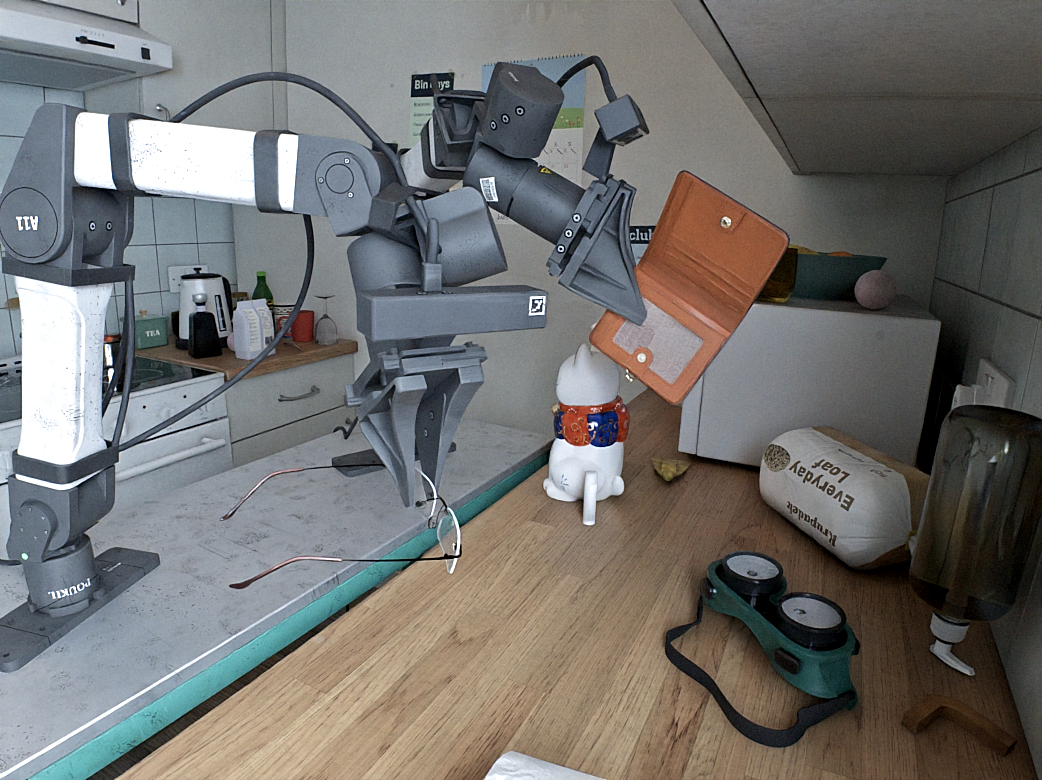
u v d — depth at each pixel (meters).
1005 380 0.617
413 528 0.762
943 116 0.611
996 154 0.785
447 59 1.619
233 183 0.441
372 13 1.693
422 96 1.676
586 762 0.418
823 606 0.503
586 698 0.481
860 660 0.524
